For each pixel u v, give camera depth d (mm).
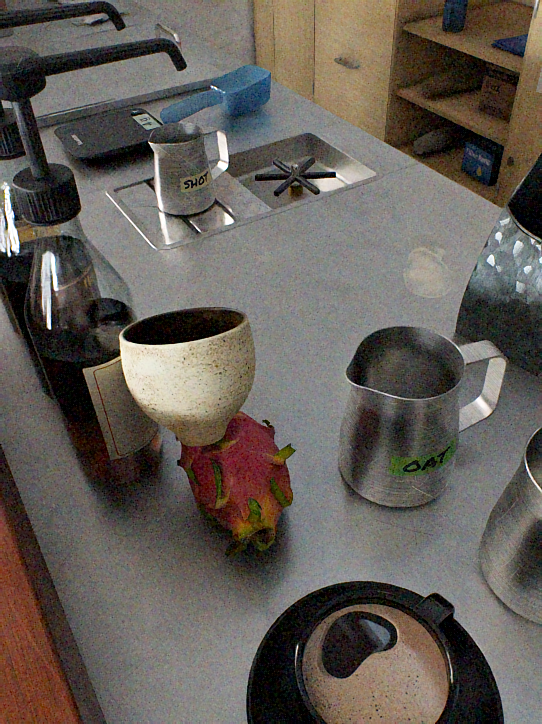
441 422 454
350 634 375
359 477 497
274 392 599
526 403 578
